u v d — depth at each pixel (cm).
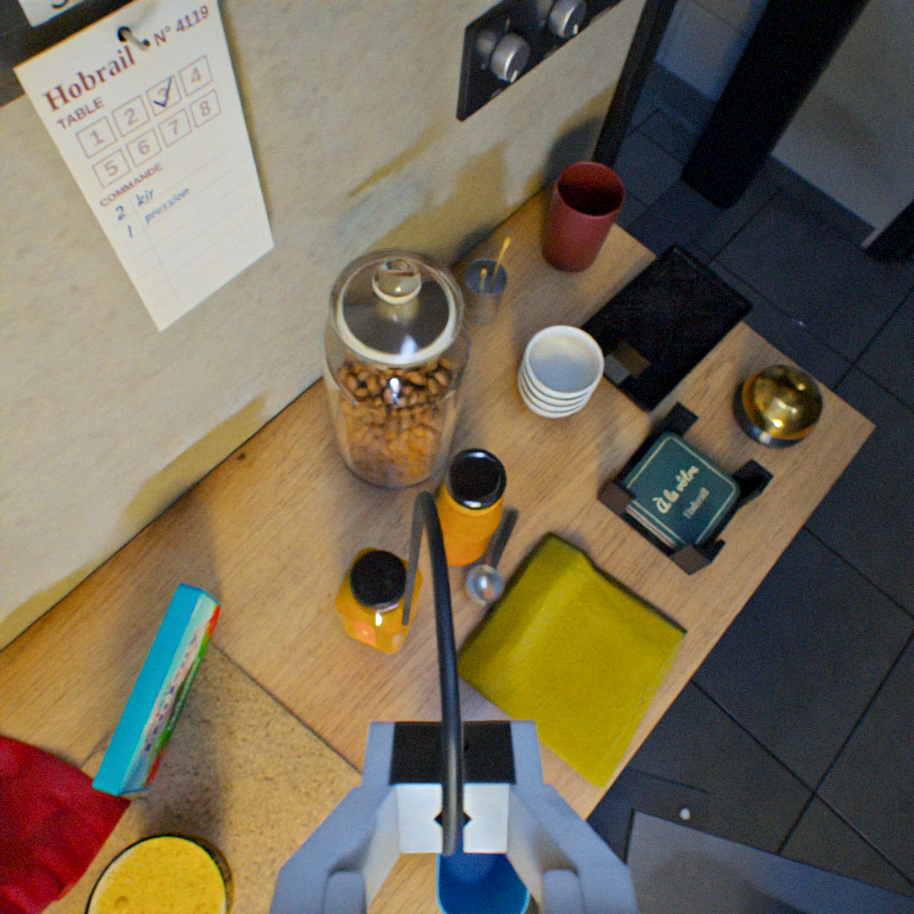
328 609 63.3
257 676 60.8
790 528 69.9
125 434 52.8
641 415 73.2
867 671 156.4
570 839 11.6
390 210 60.3
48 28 28.8
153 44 31.4
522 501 68.6
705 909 61.5
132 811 56.0
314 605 63.4
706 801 142.7
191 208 39.9
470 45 51.5
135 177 35.5
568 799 59.3
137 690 52.1
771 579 162.4
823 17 150.5
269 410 68.5
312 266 56.9
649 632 64.1
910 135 172.9
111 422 50.5
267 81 40.1
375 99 48.7
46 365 41.9
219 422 62.5
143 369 49.2
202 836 55.8
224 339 54.4
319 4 39.2
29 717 58.2
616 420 72.7
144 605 62.2
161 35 31.4
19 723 58.0
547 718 60.5
